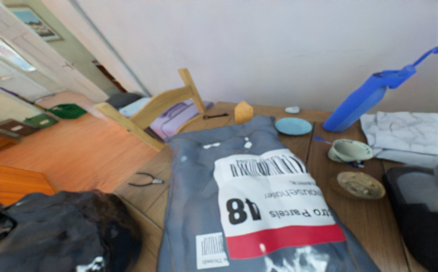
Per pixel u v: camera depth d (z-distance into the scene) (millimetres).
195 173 271
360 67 469
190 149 339
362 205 261
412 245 197
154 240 275
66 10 797
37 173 1434
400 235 222
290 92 666
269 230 151
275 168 255
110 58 1035
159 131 822
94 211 256
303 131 432
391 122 362
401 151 304
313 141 403
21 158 1862
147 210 326
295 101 698
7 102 2291
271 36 502
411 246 198
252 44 554
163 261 233
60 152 1809
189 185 249
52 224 203
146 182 391
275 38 503
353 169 317
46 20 2306
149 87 1225
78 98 3948
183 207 211
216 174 248
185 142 357
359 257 200
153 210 323
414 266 194
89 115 2705
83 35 933
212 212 186
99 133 2038
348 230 230
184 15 570
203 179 265
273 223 161
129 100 1178
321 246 143
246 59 618
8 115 2347
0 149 2135
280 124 480
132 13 665
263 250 131
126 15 689
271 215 169
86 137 2011
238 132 432
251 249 132
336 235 163
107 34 868
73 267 177
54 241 185
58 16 874
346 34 416
